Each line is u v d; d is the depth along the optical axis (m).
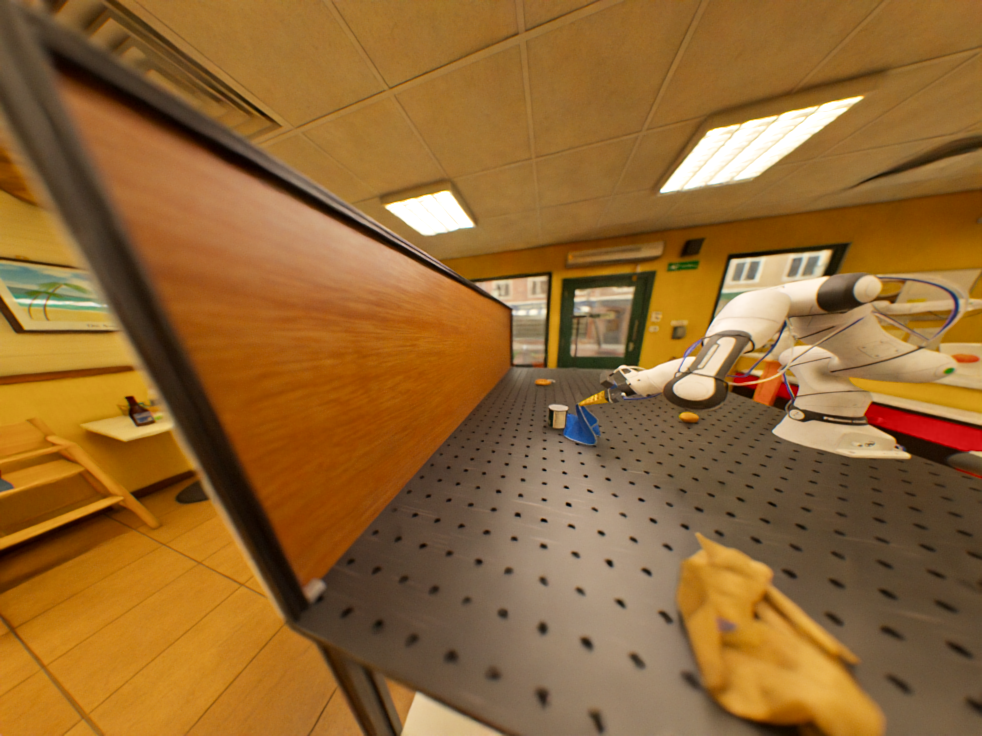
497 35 0.766
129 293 0.150
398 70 0.861
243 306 0.220
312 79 0.885
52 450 0.915
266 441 0.244
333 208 0.294
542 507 0.428
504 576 0.310
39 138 0.122
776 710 0.182
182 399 0.174
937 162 1.422
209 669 0.647
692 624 0.213
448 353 0.696
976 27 0.775
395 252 0.435
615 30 0.760
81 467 0.996
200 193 0.190
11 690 0.616
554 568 0.319
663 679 0.216
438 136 1.157
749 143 1.180
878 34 0.787
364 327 0.369
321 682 0.618
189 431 0.179
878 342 0.498
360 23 0.728
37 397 1.062
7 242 0.990
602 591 0.290
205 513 1.218
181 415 0.174
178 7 0.683
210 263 0.198
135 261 0.152
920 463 0.533
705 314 2.476
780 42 0.803
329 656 0.305
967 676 0.214
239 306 0.218
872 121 1.127
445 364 0.678
